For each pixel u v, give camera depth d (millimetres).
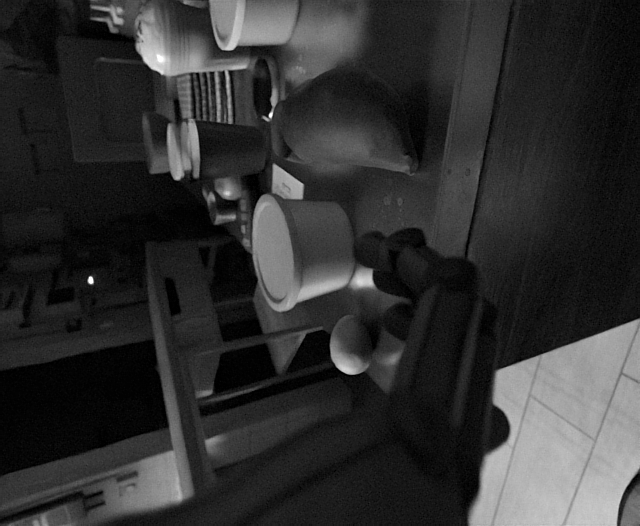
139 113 1559
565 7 291
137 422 4848
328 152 312
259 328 3387
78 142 1500
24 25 2370
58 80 4140
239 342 1423
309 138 311
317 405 2170
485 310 108
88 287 3178
